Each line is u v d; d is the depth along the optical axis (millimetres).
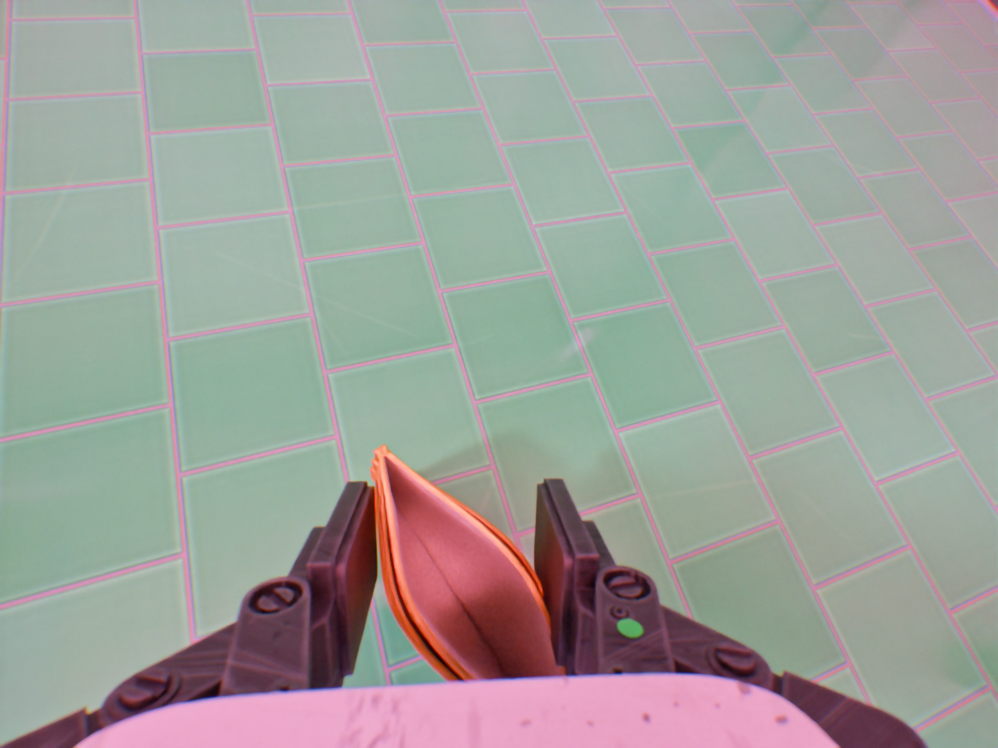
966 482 244
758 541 213
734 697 65
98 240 216
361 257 235
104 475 180
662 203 284
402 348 220
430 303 232
